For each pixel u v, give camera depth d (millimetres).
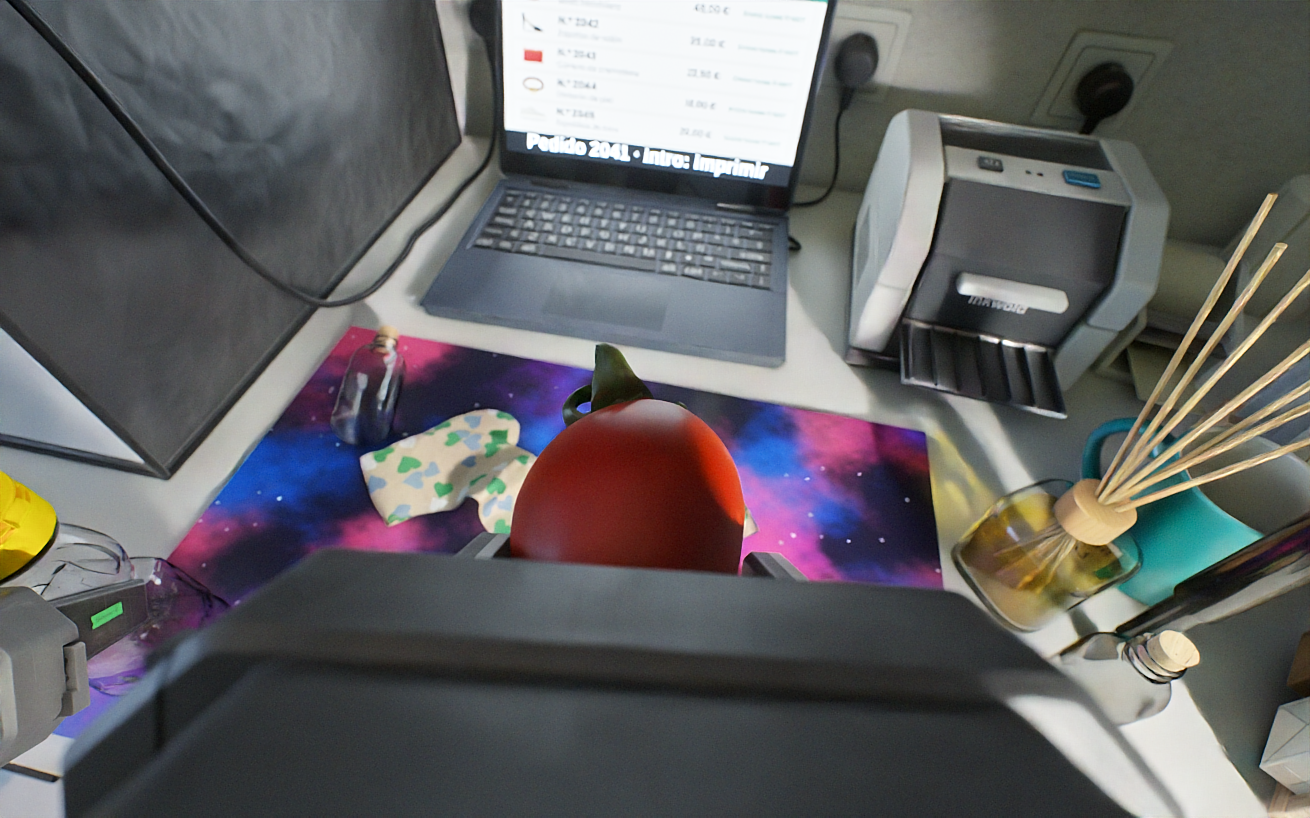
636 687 59
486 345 503
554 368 484
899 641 67
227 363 437
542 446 434
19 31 282
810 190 689
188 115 371
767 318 517
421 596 69
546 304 516
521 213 608
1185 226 654
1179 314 491
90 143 320
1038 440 463
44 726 195
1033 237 401
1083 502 314
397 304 532
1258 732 333
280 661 58
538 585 75
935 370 420
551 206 616
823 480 425
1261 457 254
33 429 418
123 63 329
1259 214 226
